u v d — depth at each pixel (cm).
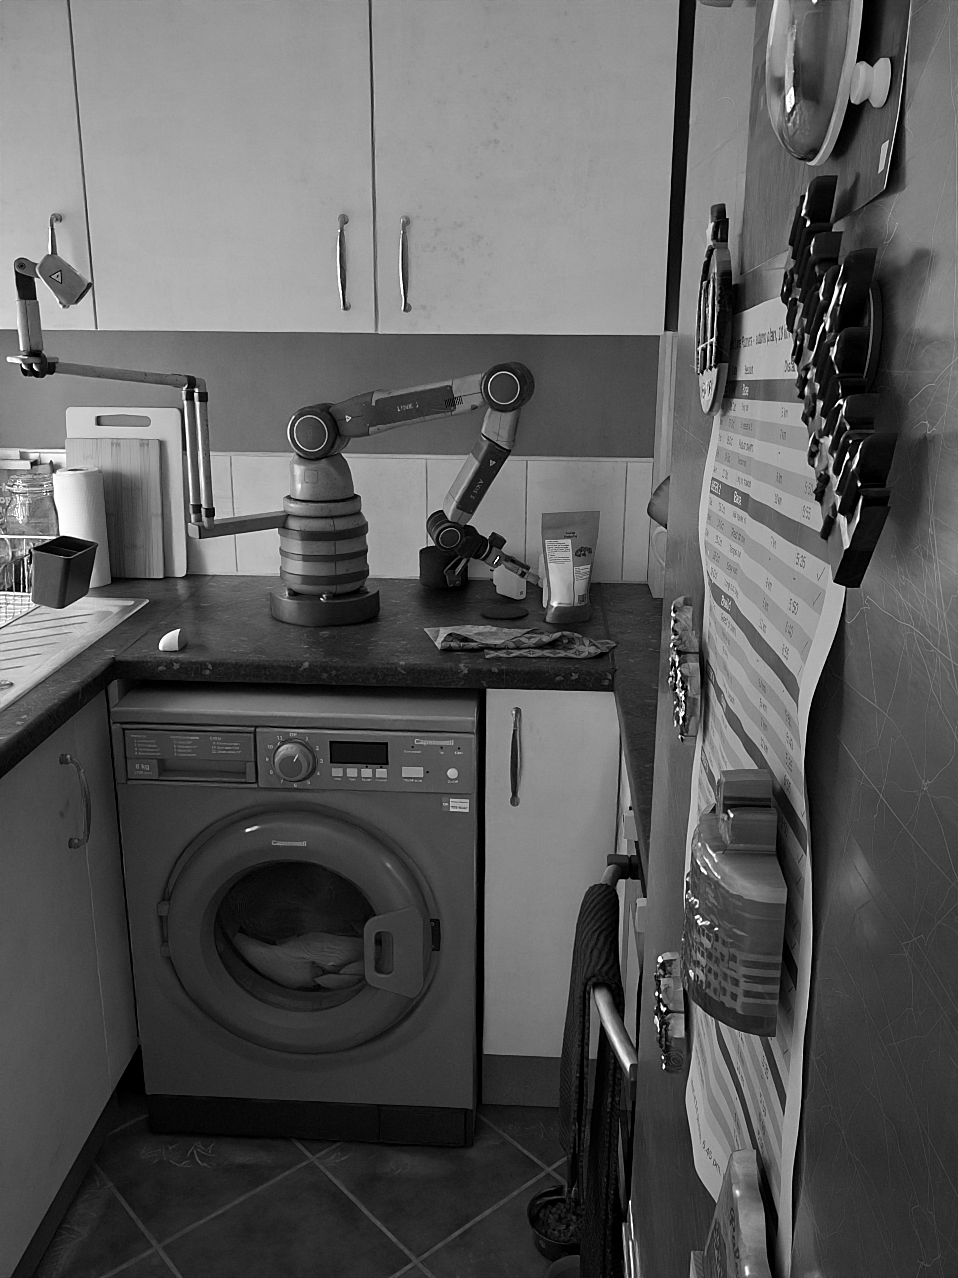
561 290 192.7
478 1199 192.9
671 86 182.8
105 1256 180.8
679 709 45.5
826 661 26.2
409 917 183.6
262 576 241.4
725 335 38.9
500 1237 185.1
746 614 34.9
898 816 20.7
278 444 235.2
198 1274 177.6
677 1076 51.2
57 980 171.8
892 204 21.9
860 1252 22.4
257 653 188.9
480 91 184.6
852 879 23.6
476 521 236.6
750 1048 33.8
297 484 202.8
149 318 198.1
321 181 190.0
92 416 234.7
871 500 20.6
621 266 191.0
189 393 190.2
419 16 182.0
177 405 234.1
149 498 235.4
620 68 182.5
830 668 25.8
